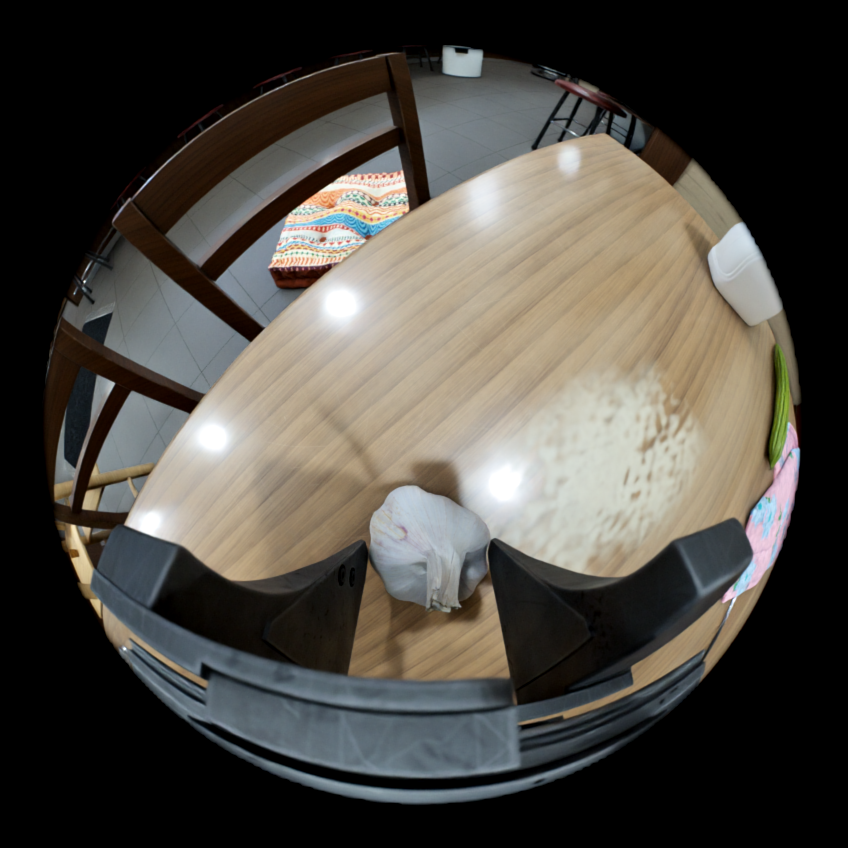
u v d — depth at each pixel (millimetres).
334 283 185
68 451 894
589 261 187
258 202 1005
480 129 1051
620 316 182
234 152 203
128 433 905
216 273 335
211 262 315
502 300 183
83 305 1009
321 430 175
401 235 188
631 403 175
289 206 343
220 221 1001
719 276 172
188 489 172
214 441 175
